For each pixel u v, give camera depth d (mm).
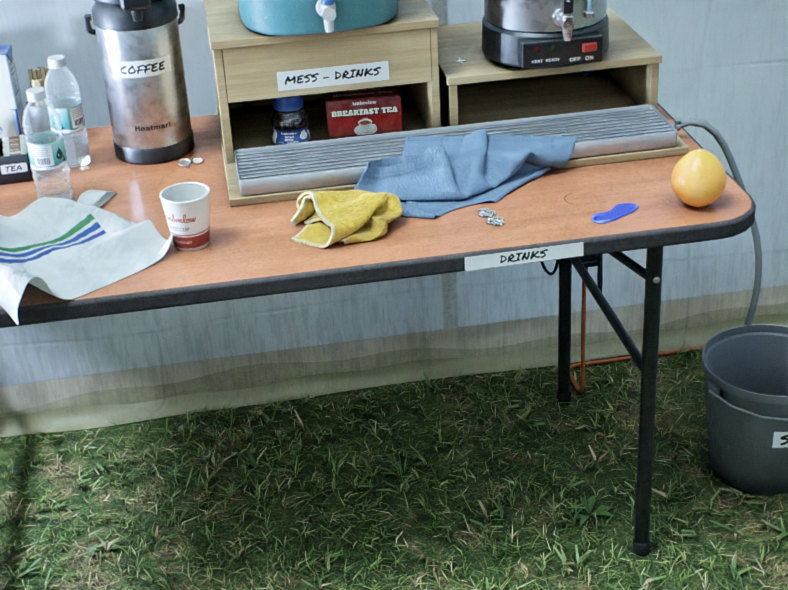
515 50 2404
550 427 2944
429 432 2973
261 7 2300
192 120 2677
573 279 3127
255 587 2548
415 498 2736
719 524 2616
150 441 2998
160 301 2046
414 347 3140
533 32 2381
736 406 2624
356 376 3149
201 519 2729
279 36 2332
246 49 2337
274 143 2489
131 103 2428
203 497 2805
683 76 2933
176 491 2800
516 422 2991
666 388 3081
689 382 3099
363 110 2478
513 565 2566
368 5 2312
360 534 2671
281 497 2792
